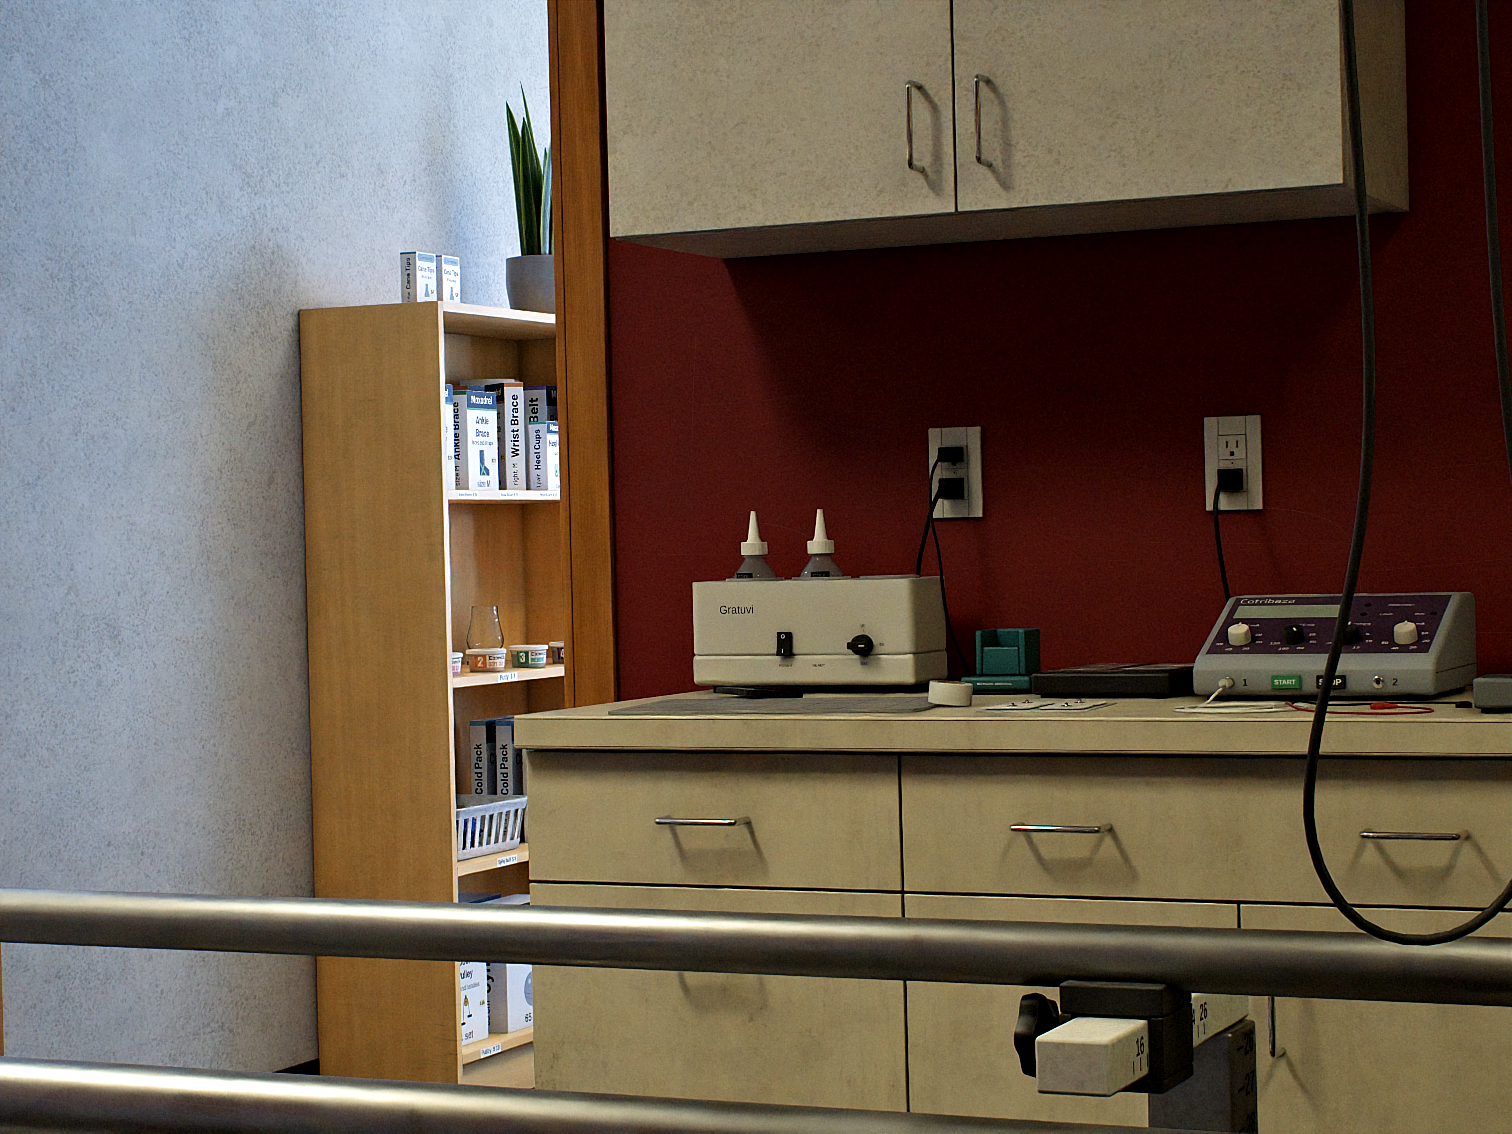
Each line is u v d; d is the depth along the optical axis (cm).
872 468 381.5
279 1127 128.9
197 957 523.0
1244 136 327.5
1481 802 294.2
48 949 485.8
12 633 479.1
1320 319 356.9
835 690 373.2
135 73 511.7
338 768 553.9
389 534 548.4
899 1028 320.5
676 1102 122.4
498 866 559.1
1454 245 350.1
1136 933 171.7
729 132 353.6
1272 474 359.7
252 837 539.0
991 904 315.9
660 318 393.8
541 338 625.8
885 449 380.7
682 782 330.9
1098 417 368.7
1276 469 359.4
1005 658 359.2
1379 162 338.3
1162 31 331.2
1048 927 174.2
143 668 510.4
